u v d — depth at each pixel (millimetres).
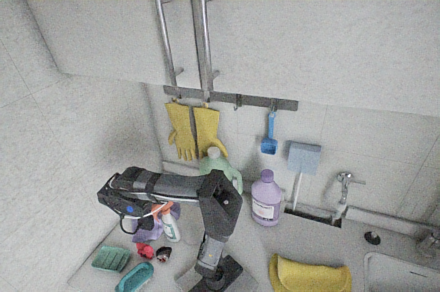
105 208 956
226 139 1012
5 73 580
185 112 960
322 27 376
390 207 883
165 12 464
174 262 881
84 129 804
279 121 865
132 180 577
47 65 663
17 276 695
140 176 584
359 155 817
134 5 481
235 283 792
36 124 665
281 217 1000
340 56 389
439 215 825
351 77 399
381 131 744
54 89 692
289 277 800
